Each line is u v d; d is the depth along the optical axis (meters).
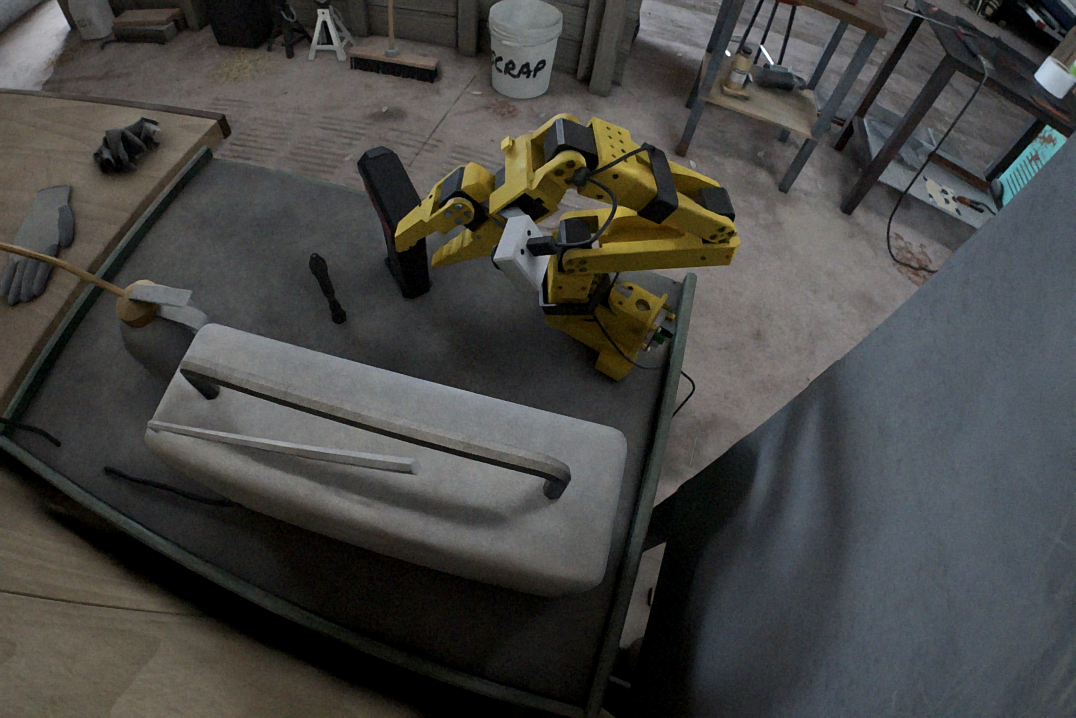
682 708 0.376
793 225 1.984
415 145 1.978
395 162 0.442
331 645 0.554
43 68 2.220
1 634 0.142
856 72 1.511
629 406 0.499
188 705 0.193
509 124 2.088
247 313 0.506
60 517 0.447
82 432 0.423
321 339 0.500
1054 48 4.867
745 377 1.620
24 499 0.413
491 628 0.394
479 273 0.555
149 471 0.417
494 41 1.973
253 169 0.604
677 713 0.381
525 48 1.937
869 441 0.268
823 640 0.241
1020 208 0.180
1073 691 0.095
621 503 0.454
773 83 1.876
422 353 0.504
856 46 3.035
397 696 0.418
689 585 0.479
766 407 1.576
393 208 0.432
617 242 0.426
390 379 0.311
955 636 0.155
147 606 0.325
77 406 0.434
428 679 0.577
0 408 0.457
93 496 0.389
